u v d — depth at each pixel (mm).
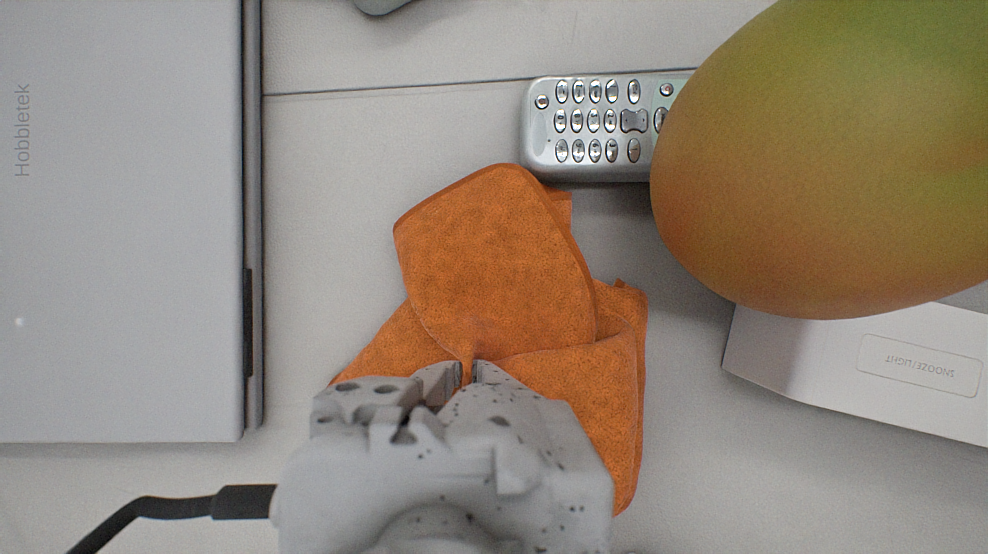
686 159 104
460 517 63
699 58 184
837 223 80
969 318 134
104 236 169
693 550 181
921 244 77
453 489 64
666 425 182
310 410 186
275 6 189
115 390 168
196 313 167
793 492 180
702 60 184
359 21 188
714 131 95
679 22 184
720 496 181
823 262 86
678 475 182
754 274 100
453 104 186
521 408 85
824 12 83
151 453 188
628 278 183
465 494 65
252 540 186
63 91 170
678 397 182
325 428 73
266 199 188
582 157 161
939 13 70
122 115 169
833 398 135
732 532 181
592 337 161
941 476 179
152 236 168
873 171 74
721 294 122
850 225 79
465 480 64
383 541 61
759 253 95
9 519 189
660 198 120
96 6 170
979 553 178
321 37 188
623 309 167
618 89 161
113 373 168
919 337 135
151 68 169
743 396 181
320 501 63
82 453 189
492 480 65
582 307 160
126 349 168
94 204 169
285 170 188
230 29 168
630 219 184
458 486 64
